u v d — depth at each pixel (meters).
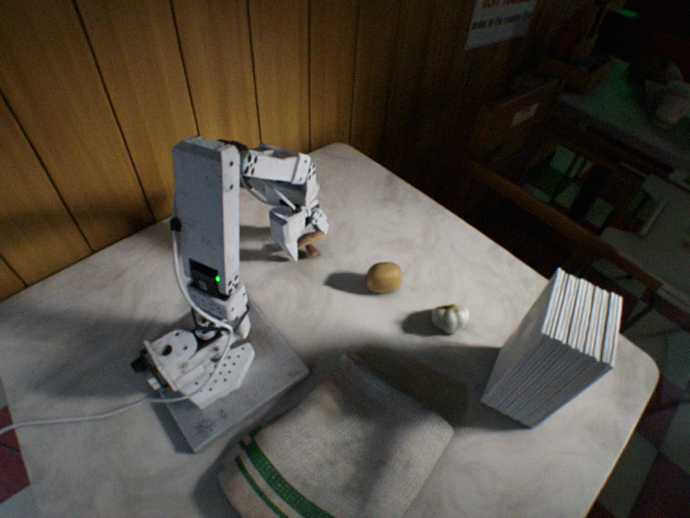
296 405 0.410
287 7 0.550
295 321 0.506
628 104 1.063
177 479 0.370
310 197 0.471
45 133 0.433
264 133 0.679
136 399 0.423
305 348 0.480
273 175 0.364
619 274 1.611
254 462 0.362
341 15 0.624
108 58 0.432
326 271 0.564
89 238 0.563
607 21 1.186
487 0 0.850
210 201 0.307
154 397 0.426
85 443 0.384
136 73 0.467
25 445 0.376
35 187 0.462
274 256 0.579
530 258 0.932
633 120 0.988
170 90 0.514
